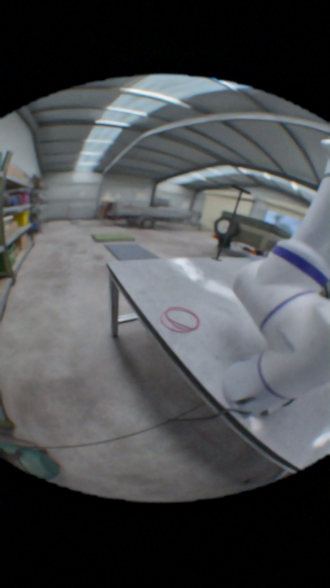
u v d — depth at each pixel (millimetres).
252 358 290
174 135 2295
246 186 5714
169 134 2256
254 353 386
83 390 703
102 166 4760
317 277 205
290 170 1986
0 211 857
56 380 706
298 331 175
